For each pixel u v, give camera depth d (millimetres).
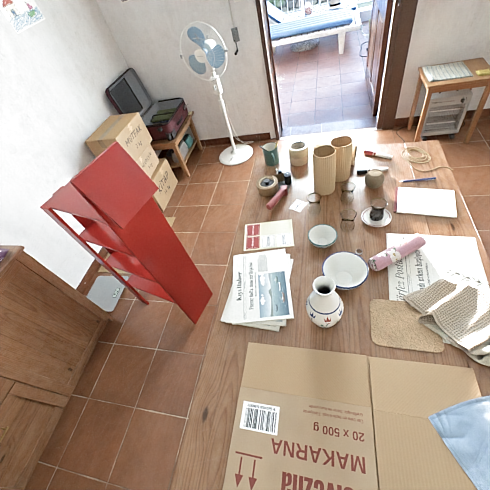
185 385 1605
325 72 3832
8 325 1334
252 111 2871
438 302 835
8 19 1714
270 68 2520
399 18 2067
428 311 819
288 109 3402
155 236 1345
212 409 814
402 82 2423
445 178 1173
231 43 2428
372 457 662
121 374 1732
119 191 1063
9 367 1332
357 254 1035
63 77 2073
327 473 661
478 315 792
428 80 2096
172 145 2664
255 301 979
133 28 2475
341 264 999
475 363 743
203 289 1834
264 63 2503
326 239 1105
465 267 913
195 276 1719
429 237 1013
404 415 699
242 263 1097
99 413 1612
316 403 756
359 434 694
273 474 682
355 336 854
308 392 776
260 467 696
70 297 1653
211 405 821
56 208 1281
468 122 2510
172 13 2335
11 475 1348
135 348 1824
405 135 2591
